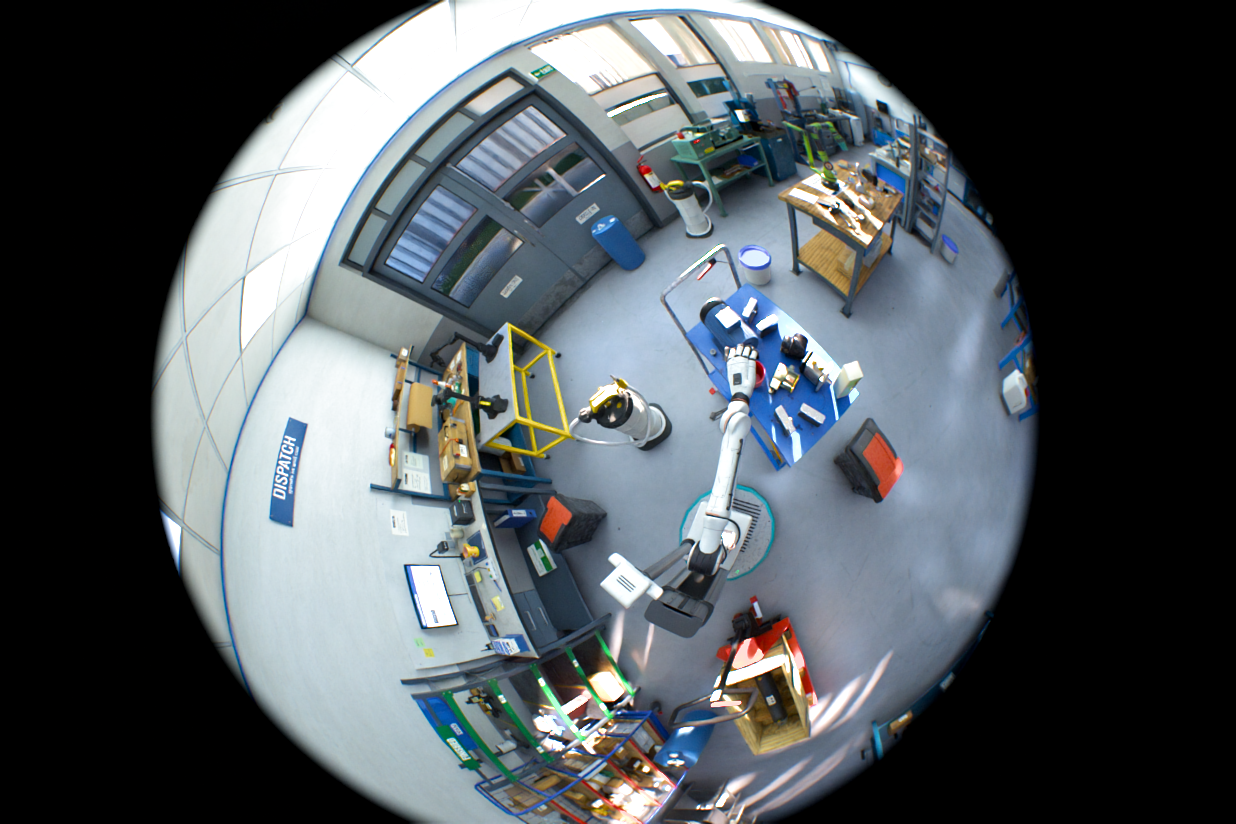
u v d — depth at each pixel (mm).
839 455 998
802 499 1227
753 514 1223
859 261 670
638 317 2424
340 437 1327
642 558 1791
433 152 941
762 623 1037
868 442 721
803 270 1453
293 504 645
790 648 731
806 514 1176
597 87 766
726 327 901
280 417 753
